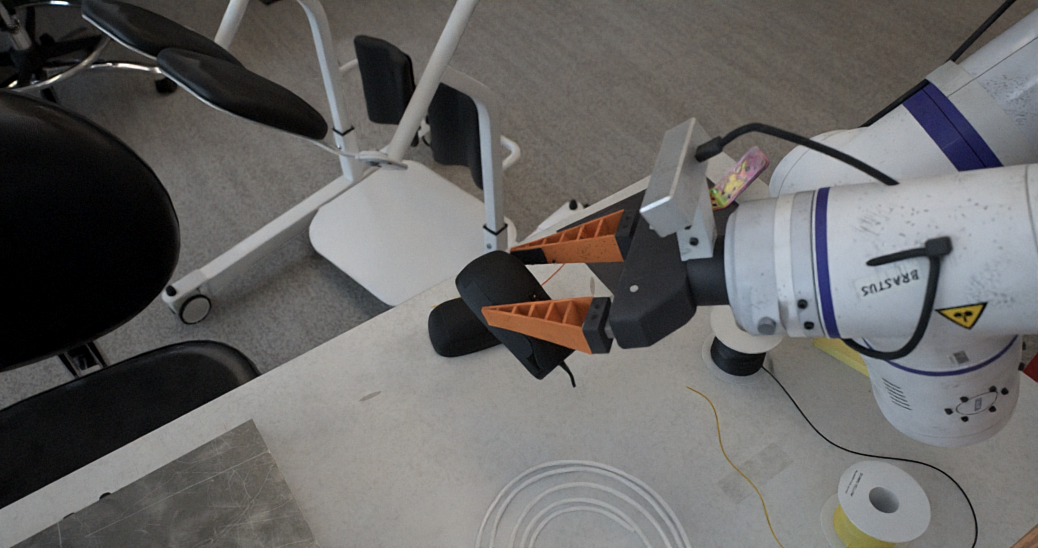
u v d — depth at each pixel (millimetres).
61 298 1043
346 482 738
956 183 473
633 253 590
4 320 1025
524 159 2284
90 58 2249
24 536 714
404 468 745
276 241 1986
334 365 825
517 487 725
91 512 679
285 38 2734
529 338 629
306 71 2602
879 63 2533
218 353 1178
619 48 2636
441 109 1711
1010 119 586
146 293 1104
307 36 2738
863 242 478
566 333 572
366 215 2012
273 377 817
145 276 1076
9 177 920
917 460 736
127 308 1106
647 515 704
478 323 815
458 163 1823
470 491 728
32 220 958
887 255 469
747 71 2529
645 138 2329
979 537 688
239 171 2286
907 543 684
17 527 720
